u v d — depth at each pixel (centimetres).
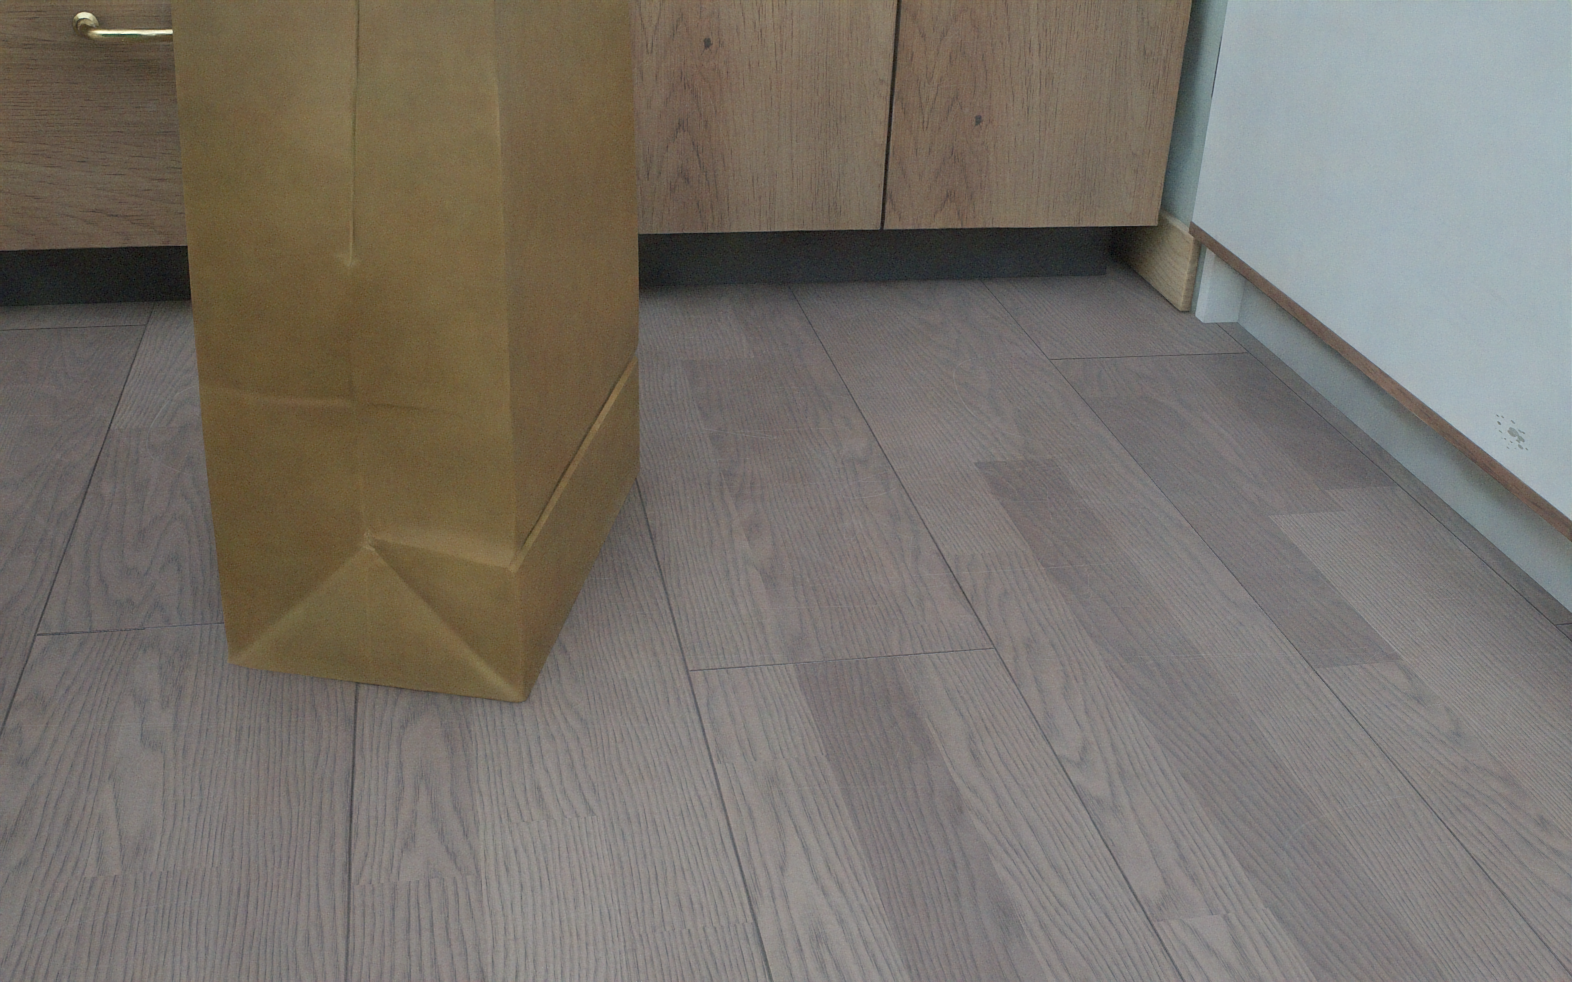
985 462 124.6
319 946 75.8
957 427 129.9
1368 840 86.6
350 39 79.7
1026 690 97.7
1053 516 117.5
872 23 140.0
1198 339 149.4
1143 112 149.0
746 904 80.0
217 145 80.7
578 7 96.0
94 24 126.7
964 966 76.9
